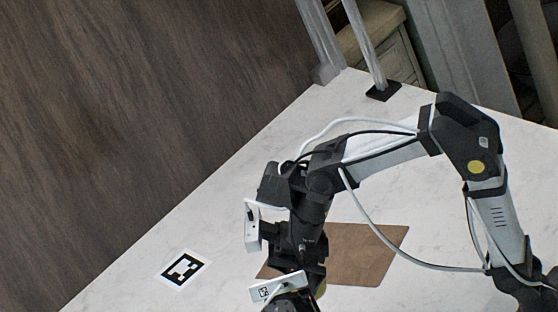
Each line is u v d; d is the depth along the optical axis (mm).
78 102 2786
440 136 2103
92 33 2766
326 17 3116
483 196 2184
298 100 3166
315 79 3175
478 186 2171
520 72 4045
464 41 3475
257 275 2740
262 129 3128
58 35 2714
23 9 2647
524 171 2693
